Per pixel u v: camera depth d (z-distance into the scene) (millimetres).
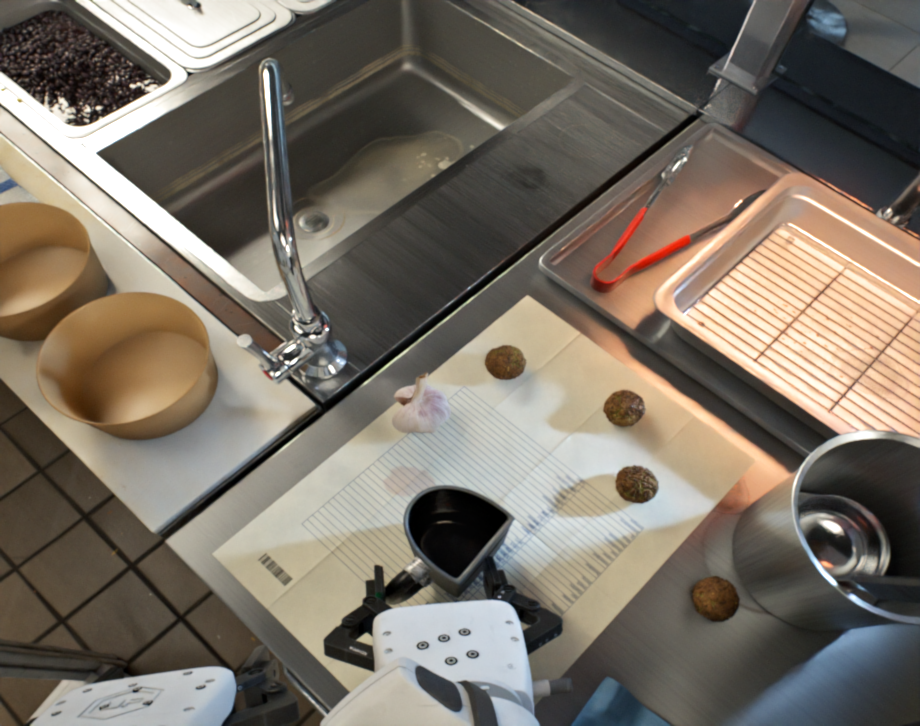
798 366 782
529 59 1050
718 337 814
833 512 717
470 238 880
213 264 849
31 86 1021
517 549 709
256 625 669
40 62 1043
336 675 652
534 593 690
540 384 792
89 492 1631
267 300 829
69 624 1502
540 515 725
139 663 1474
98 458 735
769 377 722
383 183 1124
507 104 1154
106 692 441
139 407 755
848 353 792
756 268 860
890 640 684
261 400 770
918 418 777
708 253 790
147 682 447
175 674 455
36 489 1630
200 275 853
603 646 672
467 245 875
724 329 819
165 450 741
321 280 845
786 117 975
